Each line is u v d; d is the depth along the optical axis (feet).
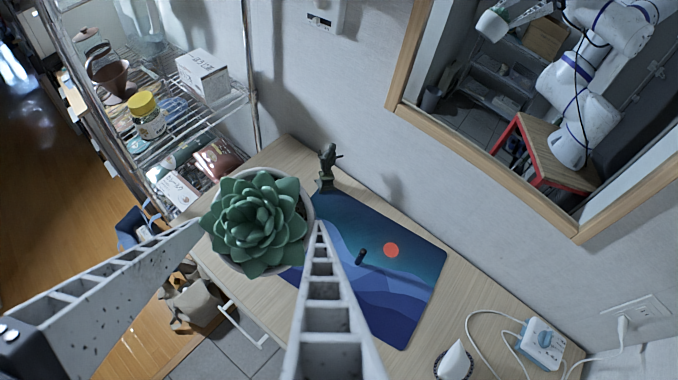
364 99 1.606
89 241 4.552
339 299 0.312
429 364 1.416
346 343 0.206
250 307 1.525
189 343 3.887
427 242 1.860
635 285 0.971
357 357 0.210
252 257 0.471
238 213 0.475
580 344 1.485
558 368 1.376
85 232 4.639
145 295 0.332
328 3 1.238
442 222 1.820
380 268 1.729
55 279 3.980
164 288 3.820
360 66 1.463
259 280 1.621
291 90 1.983
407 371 1.390
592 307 1.261
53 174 5.287
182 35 2.483
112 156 3.490
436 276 1.726
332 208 1.939
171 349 3.788
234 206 0.460
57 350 0.171
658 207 0.738
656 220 0.766
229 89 2.019
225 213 0.473
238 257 0.485
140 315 3.996
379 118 1.627
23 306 0.181
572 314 1.414
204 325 4.031
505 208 1.392
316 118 2.010
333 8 1.243
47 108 6.633
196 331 4.026
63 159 5.573
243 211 0.475
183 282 3.828
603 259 1.069
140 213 4.548
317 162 2.162
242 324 4.204
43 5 0.638
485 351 1.462
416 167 1.678
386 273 1.714
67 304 0.212
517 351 1.458
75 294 0.250
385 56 1.320
